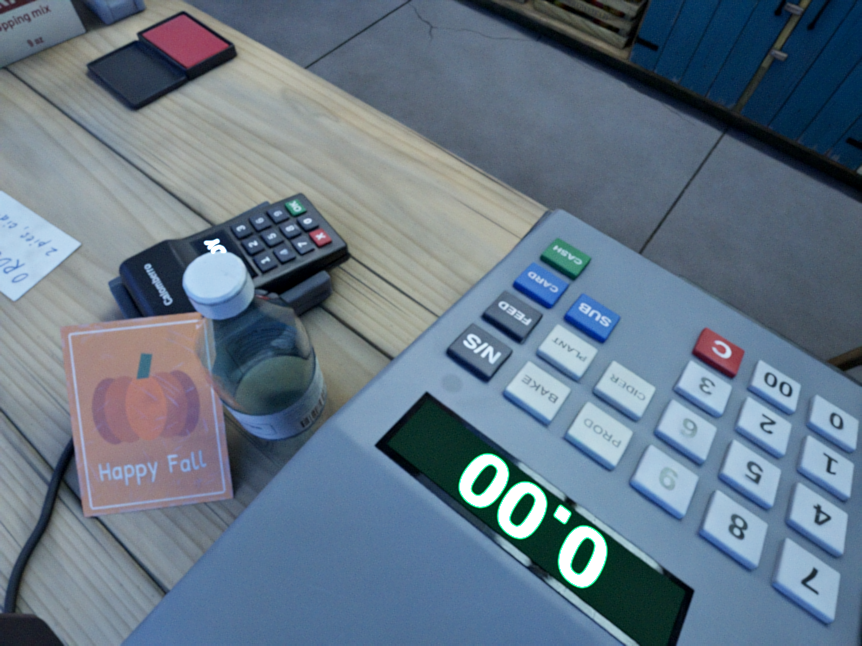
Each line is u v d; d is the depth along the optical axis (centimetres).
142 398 37.8
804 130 178.7
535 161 186.8
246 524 20.3
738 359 29.5
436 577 19.6
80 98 59.7
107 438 37.6
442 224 52.5
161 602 18.9
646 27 188.4
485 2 232.4
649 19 185.8
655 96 208.8
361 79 205.4
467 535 20.4
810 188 187.2
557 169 185.4
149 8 69.2
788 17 158.8
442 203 53.9
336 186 54.4
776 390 28.5
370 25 224.2
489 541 20.4
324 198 53.6
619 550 21.1
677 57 188.8
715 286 163.1
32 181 53.1
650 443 25.0
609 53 205.7
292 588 19.2
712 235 173.5
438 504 21.0
